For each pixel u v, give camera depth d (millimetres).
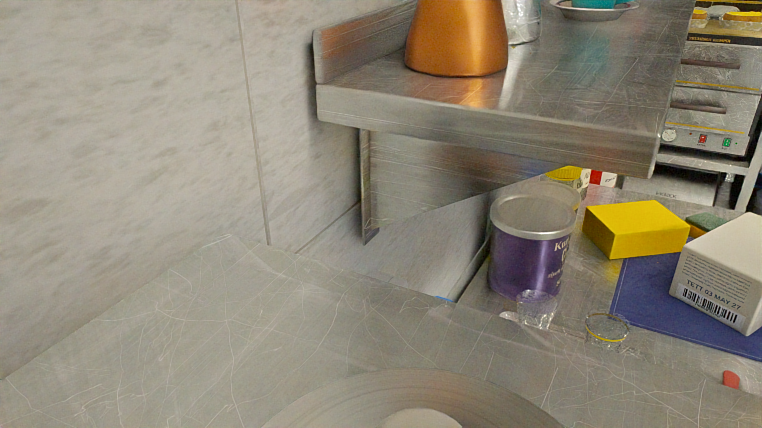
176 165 327
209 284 253
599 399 191
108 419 186
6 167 242
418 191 507
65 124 261
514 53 492
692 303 893
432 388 185
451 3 408
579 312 891
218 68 340
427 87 403
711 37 2193
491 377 200
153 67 298
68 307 285
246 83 367
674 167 2626
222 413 188
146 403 192
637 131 321
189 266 266
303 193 455
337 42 417
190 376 203
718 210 1182
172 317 232
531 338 218
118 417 187
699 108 2243
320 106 421
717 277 843
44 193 260
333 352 213
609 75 424
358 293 245
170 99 312
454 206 826
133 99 291
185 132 328
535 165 442
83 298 291
